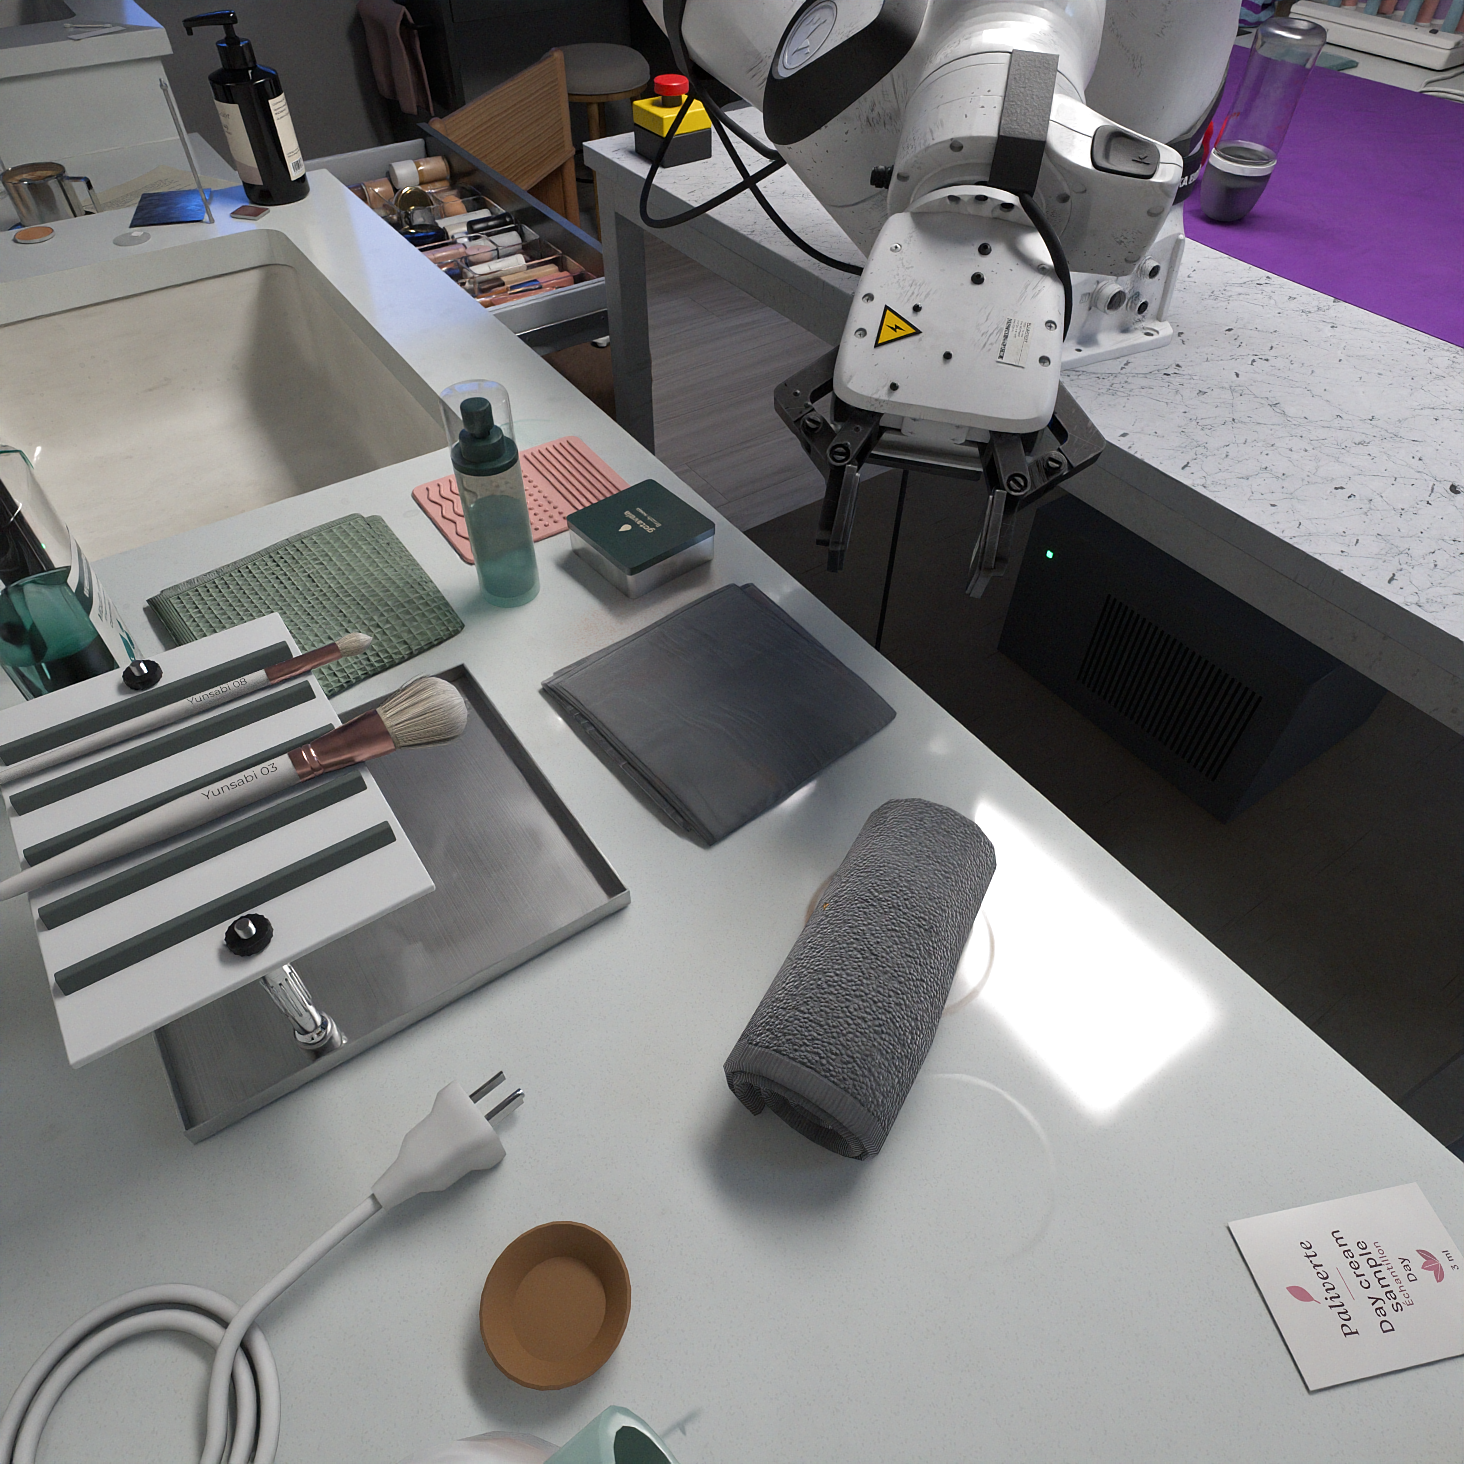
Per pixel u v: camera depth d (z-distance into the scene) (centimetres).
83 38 151.7
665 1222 38.3
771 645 59.4
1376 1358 35.2
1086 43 46.9
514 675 58.5
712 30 66.2
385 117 329.2
